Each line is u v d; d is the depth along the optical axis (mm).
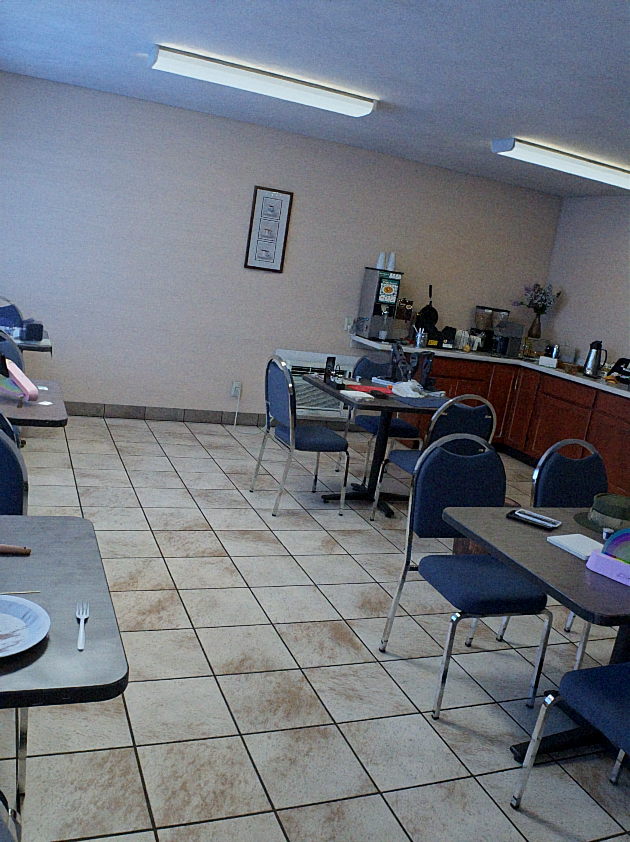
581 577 1965
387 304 6260
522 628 3273
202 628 2850
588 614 1760
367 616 3167
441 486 2737
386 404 4155
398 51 3287
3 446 2026
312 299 6288
